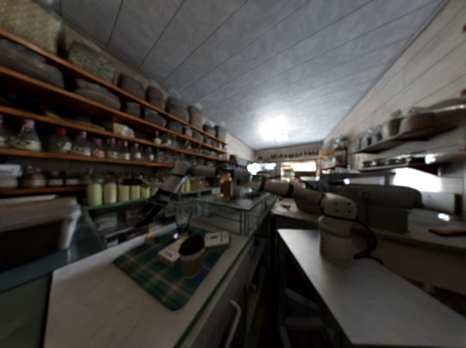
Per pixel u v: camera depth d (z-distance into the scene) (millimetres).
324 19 890
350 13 857
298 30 959
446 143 787
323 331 567
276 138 3717
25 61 622
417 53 982
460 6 730
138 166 1359
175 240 394
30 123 646
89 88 821
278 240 583
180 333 165
